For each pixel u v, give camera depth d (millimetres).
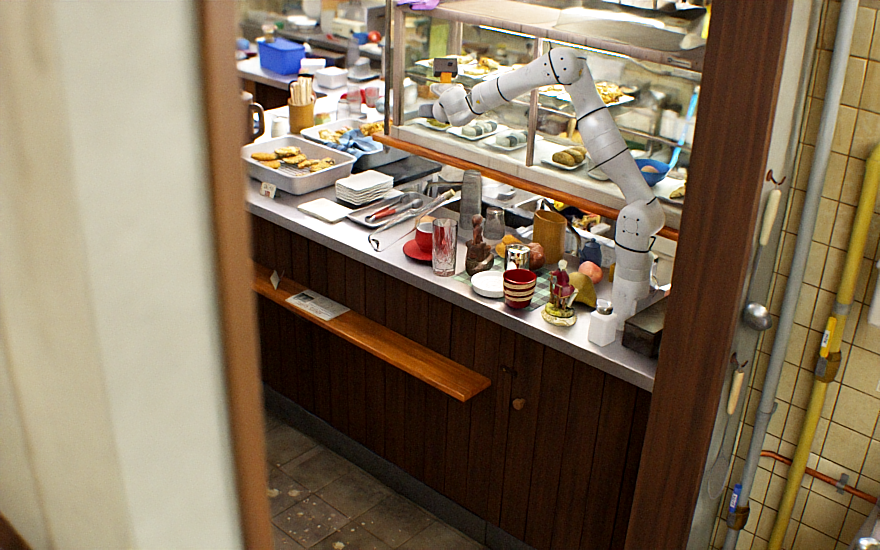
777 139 1711
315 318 2920
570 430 2480
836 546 2038
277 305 3278
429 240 2564
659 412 1991
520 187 2687
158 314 748
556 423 2508
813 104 1760
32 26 621
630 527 2160
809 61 1718
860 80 1678
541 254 2510
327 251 2970
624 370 2112
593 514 2521
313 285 3085
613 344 2195
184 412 805
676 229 2398
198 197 741
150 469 796
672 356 1920
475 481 2830
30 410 899
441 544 2906
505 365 2572
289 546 2867
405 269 2531
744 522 2129
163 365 770
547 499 2631
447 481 2927
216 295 789
